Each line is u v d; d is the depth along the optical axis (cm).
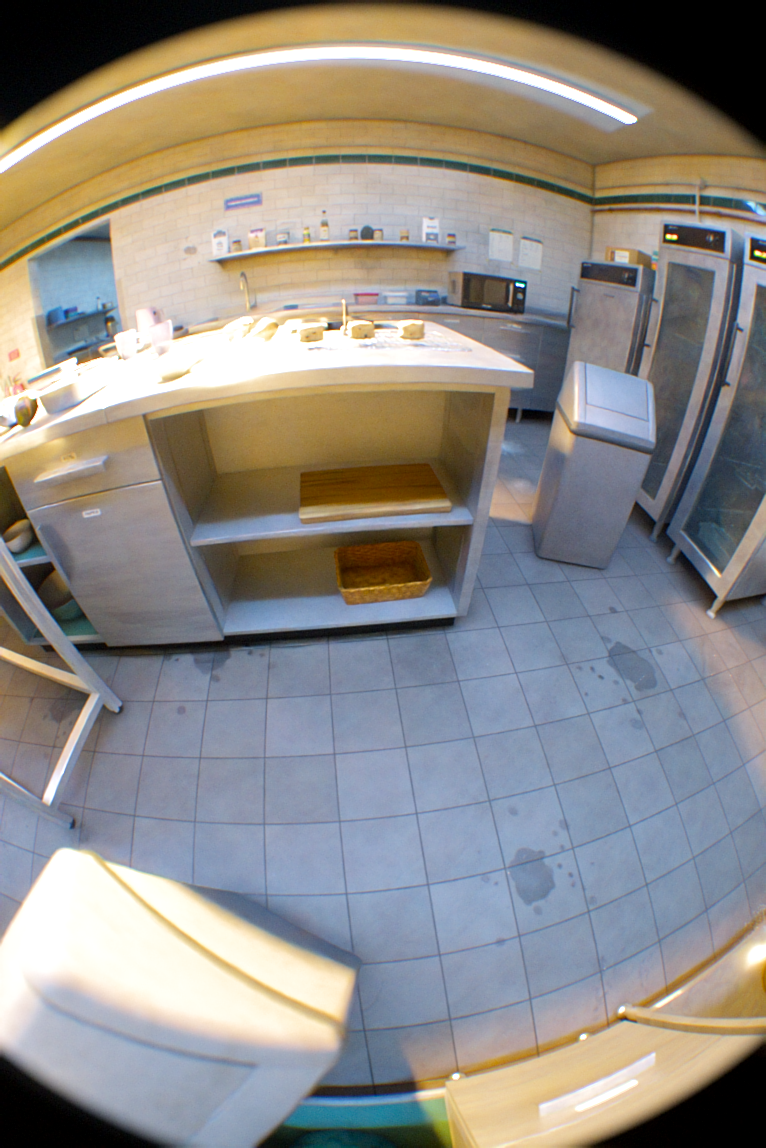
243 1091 9.5
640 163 100.8
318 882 78.2
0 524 98.0
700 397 114.3
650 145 71.4
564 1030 41.4
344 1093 32.1
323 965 43.2
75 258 264.5
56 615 112.8
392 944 66.4
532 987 53.7
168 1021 11.1
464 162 162.9
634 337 143.4
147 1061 7.6
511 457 236.8
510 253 226.3
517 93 67.3
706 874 64.3
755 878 55.8
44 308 249.3
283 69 50.9
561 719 109.6
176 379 67.9
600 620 138.0
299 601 129.4
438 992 56.1
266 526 99.0
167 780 95.2
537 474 221.2
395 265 235.4
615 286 138.3
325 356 71.5
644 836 78.9
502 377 68.0
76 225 144.2
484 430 85.1
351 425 115.8
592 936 61.2
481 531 102.8
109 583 97.0
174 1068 8.3
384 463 123.4
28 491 71.3
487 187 180.4
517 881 76.3
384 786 97.5
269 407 108.0
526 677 121.4
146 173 131.5
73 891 19.4
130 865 74.9
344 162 162.0
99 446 69.0
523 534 176.4
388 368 65.5
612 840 80.2
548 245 217.3
